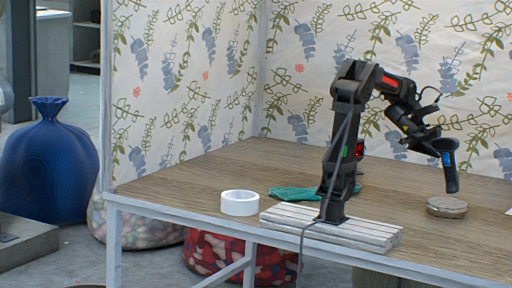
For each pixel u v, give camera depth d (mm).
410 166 2962
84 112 6414
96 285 3525
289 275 3542
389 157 3043
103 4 2381
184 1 2703
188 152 2908
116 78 2500
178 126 2824
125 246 3848
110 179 2545
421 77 2915
